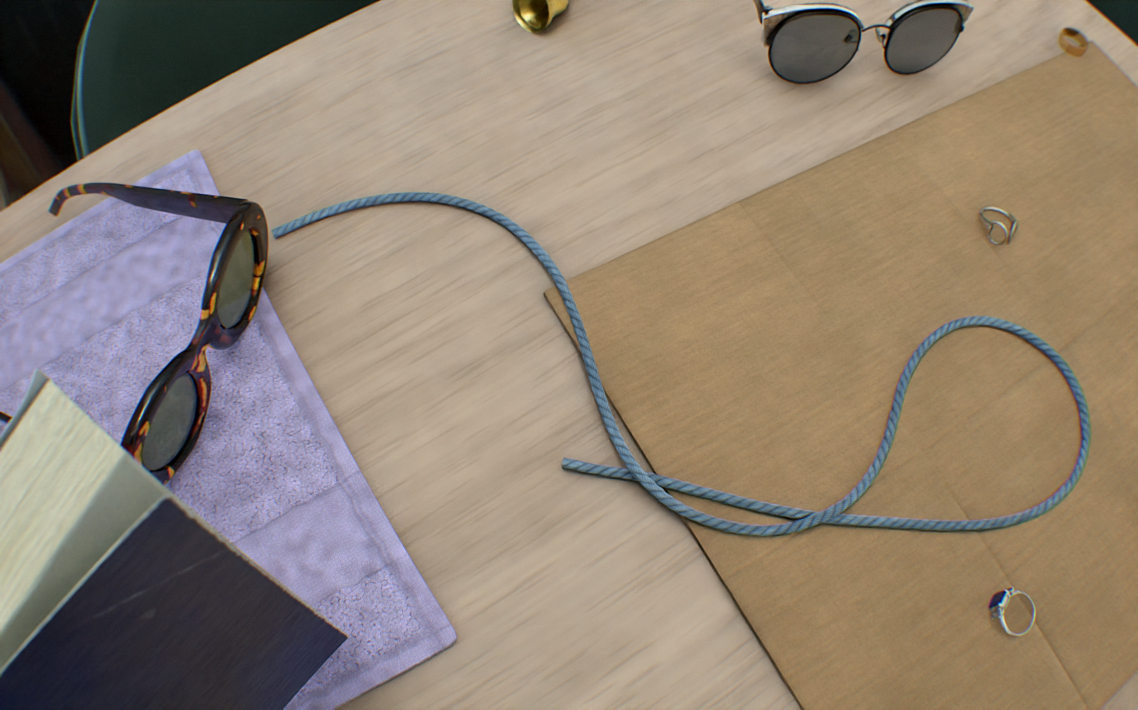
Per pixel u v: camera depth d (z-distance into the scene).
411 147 0.448
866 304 0.396
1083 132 0.457
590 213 0.426
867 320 0.391
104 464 0.168
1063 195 0.432
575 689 0.314
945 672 0.308
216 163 0.445
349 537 0.340
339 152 0.447
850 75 0.478
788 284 0.401
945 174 0.437
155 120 0.462
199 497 0.346
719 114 0.460
